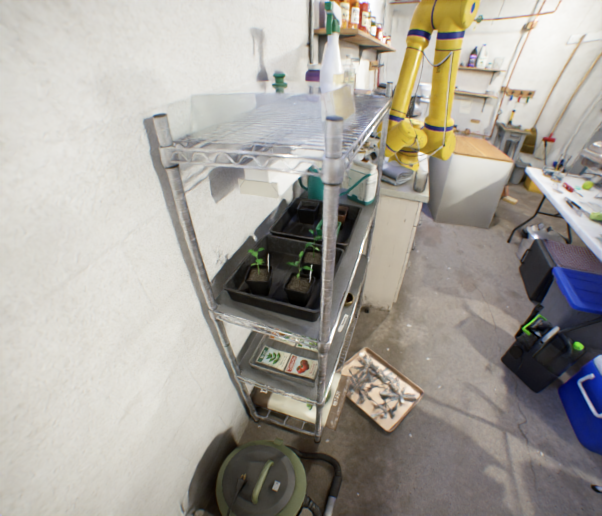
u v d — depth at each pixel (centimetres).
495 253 250.9
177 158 51.1
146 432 63.8
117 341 51.9
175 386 73.7
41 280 36.1
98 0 35.7
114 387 52.3
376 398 147.6
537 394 143.1
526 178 385.4
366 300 195.8
